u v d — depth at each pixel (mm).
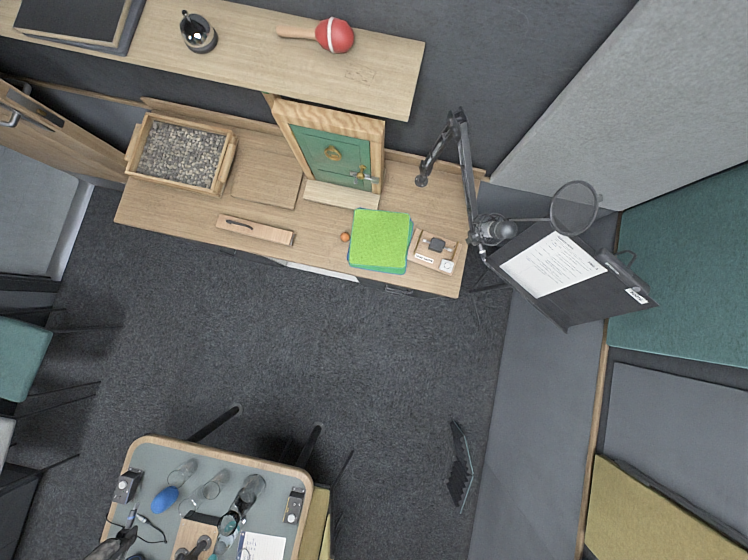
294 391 1949
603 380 1114
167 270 2039
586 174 956
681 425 812
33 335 1534
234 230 1127
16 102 1031
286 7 674
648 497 820
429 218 1169
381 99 664
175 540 1167
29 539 1830
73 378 1948
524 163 971
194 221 1159
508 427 1702
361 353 1982
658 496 796
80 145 1295
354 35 683
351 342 1991
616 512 902
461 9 595
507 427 1713
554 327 1479
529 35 616
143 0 680
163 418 1922
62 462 1795
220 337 1987
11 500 1690
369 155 873
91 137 1293
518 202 1352
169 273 2036
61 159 1600
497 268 1128
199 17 636
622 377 1030
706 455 741
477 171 1133
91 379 1948
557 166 948
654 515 794
